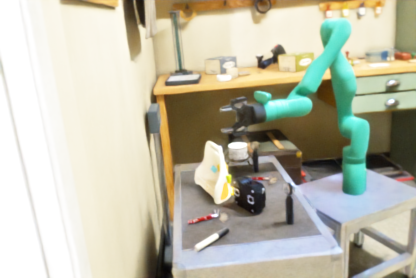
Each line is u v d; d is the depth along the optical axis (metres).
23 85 0.610
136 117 1.656
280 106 1.438
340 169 2.793
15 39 0.591
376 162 2.860
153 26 1.730
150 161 2.004
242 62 2.851
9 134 0.619
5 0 0.575
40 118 0.626
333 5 2.755
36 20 0.607
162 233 2.244
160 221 2.230
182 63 2.833
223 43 2.808
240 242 1.093
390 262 1.706
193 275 1.005
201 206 1.321
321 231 1.110
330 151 3.074
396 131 2.963
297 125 3.003
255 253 1.036
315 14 2.782
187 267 1.003
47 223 0.677
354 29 2.823
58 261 0.698
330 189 1.773
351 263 1.951
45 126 0.636
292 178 2.443
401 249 1.793
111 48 1.257
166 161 2.399
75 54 0.849
